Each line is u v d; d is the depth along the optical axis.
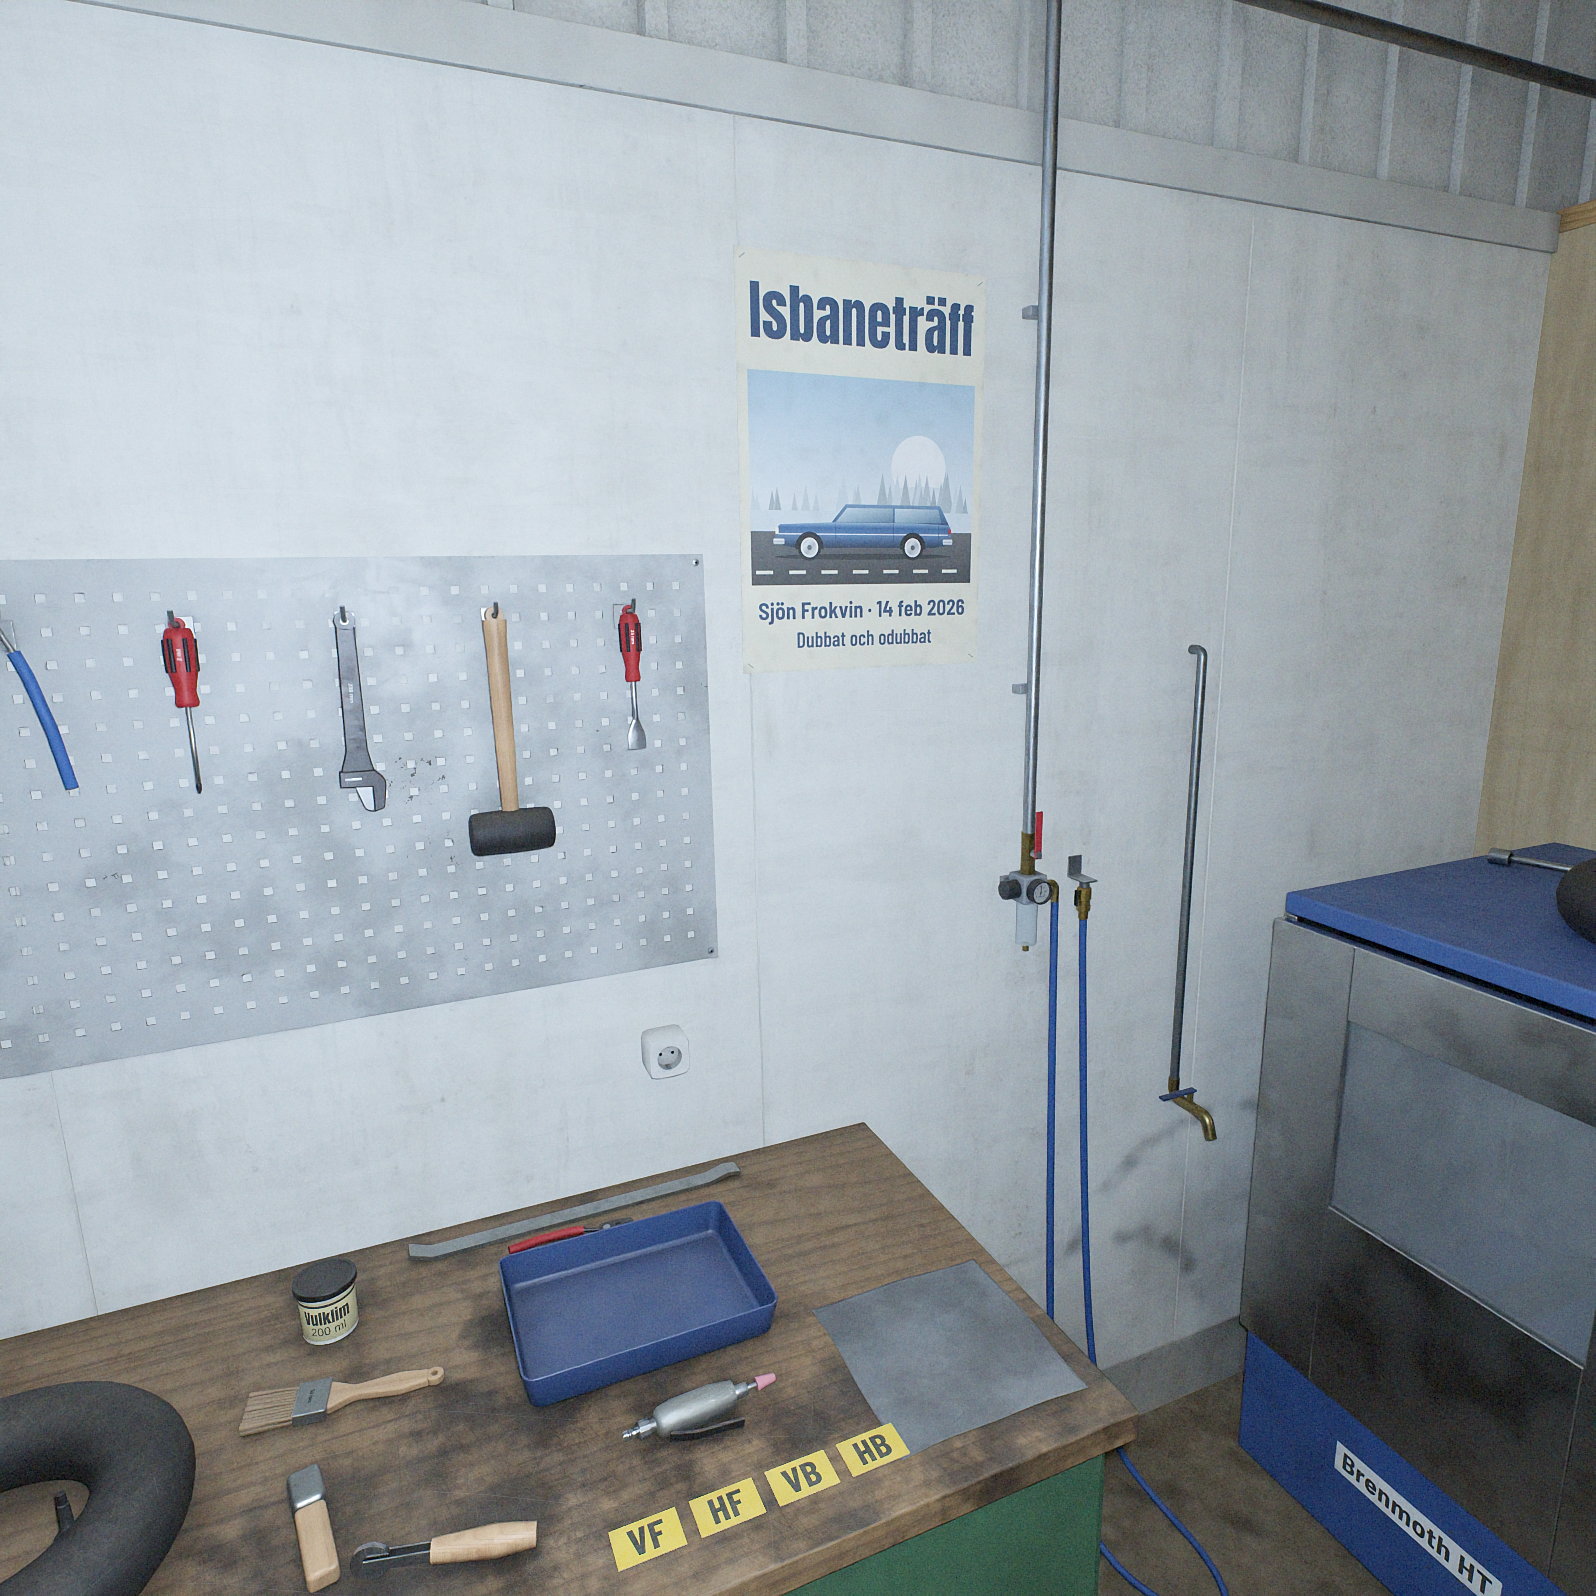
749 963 1.631
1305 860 2.108
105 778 1.214
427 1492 1.065
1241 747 1.974
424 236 1.255
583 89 1.294
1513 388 2.088
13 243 1.101
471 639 1.350
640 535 1.431
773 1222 1.502
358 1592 0.961
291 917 1.326
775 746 1.576
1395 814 2.195
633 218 1.348
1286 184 1.747
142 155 1.130
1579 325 2.024
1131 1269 2.134
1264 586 1.918
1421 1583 1.739
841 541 1.554
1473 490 2.098
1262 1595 1.842
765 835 1.599
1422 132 1.885
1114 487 1.738
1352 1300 1.777
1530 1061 1.454
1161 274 1.694
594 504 1.398
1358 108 1.815
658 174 1.350
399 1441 1.130
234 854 1.285
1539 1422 1.495
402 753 1.343
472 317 1.293
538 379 1.339
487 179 1.270
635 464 1.410
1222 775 1.968
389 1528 1.026
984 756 1.737
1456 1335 1.603
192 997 1.297
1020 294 1.597
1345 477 1.948
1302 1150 1.845
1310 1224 1.845
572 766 1.437
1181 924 1.958
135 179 1.132
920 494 1.592
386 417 1.276
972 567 1.655
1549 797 2.166
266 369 1.215
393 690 1.323
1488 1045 1.508
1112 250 1.648
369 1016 1.408
